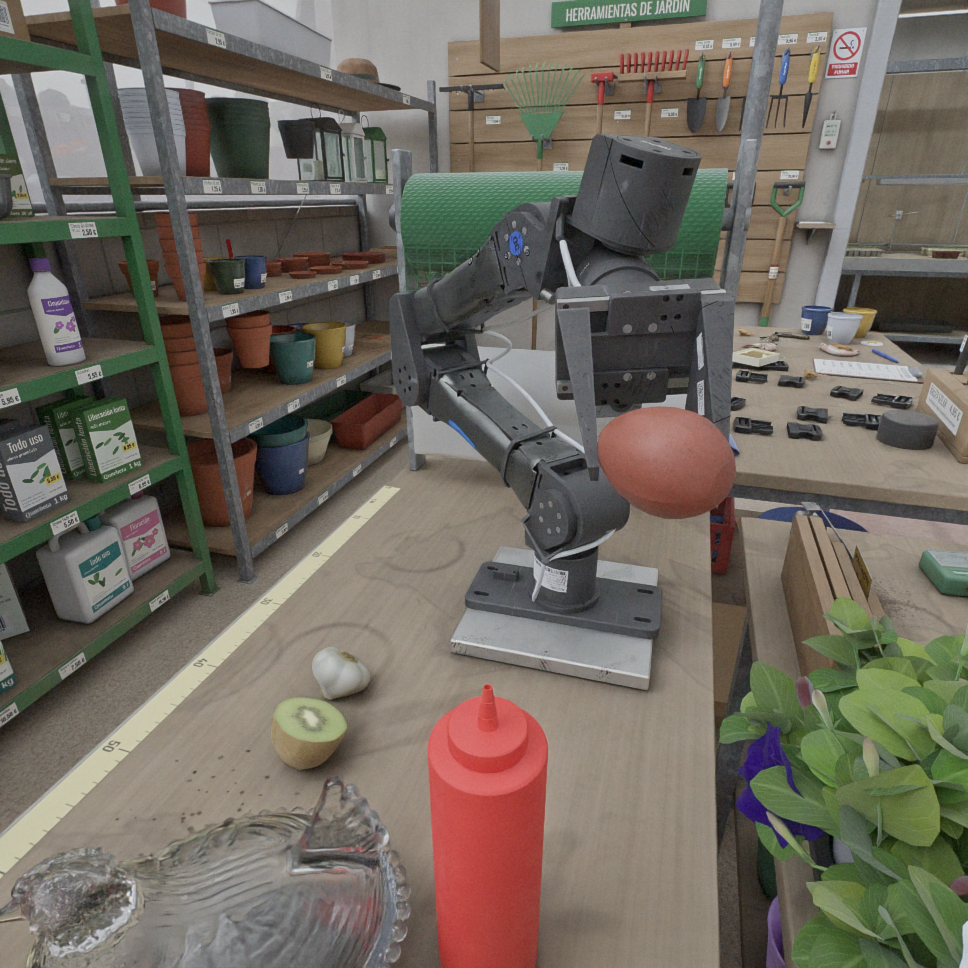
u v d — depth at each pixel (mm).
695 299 367
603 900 378
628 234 420
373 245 3713
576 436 830
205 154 2039
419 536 784
